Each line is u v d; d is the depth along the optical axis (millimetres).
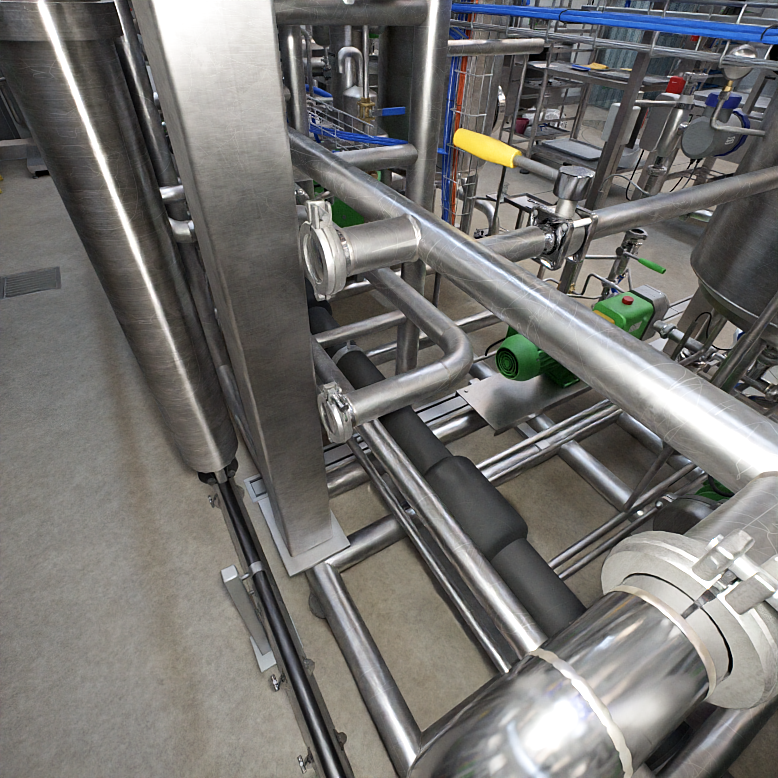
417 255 409
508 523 736
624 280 2838
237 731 1075
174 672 1161
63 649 1191
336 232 357
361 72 1433
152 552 1398
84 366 2039
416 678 1170
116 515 1488
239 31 439
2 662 1163
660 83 3297
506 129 4599
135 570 1354
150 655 1187
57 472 1607
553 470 1694
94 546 1406
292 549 1098
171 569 1360
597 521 1537
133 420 1805
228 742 1059
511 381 1622
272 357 705
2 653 1179
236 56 450
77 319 2310
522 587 689
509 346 1401
